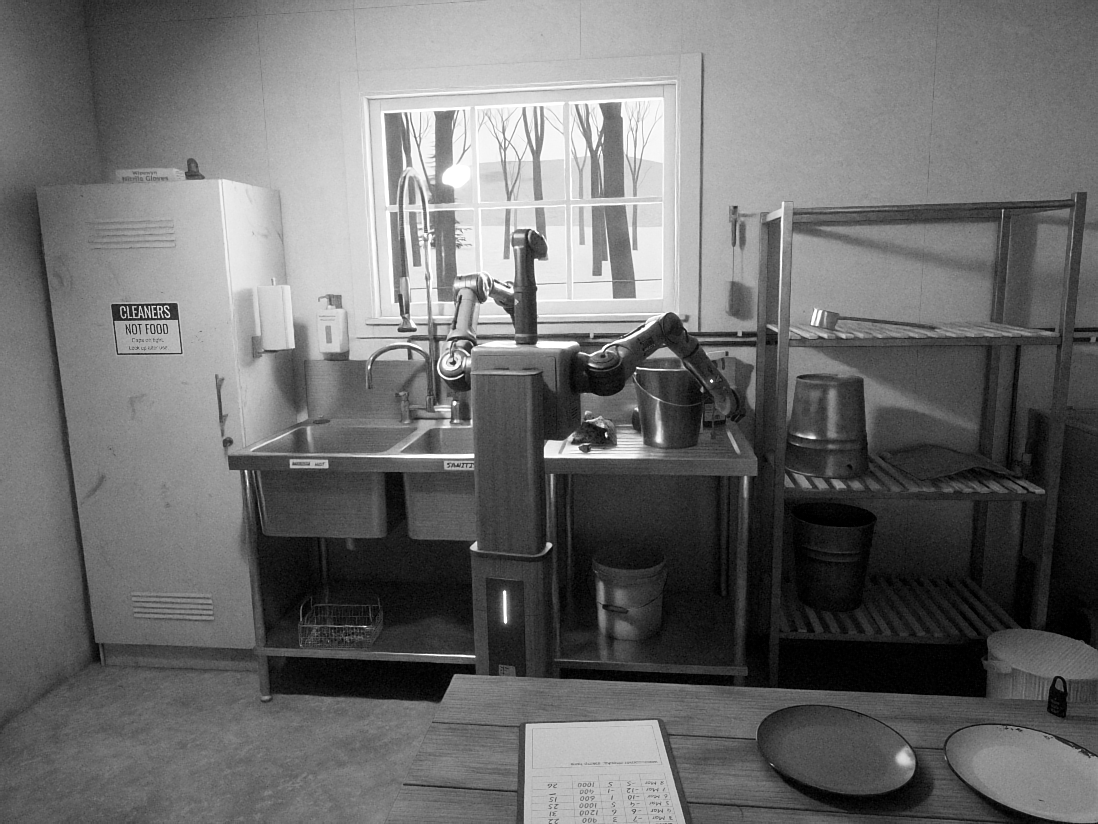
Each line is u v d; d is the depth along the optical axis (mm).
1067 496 2575
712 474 2386
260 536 2902
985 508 2880
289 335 2826
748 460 2365
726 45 2767
